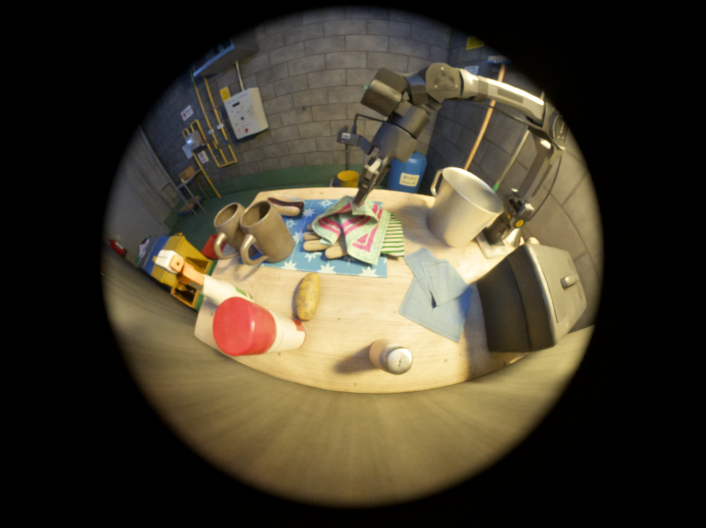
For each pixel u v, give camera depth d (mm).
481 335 236
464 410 92
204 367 122
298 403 136
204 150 1252
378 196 470
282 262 341
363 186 249
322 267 333
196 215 1888
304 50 472
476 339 233
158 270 557
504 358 192
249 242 243
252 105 834
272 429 67
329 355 240
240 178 1855
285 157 1627
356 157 1627
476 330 244
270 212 251
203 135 992
